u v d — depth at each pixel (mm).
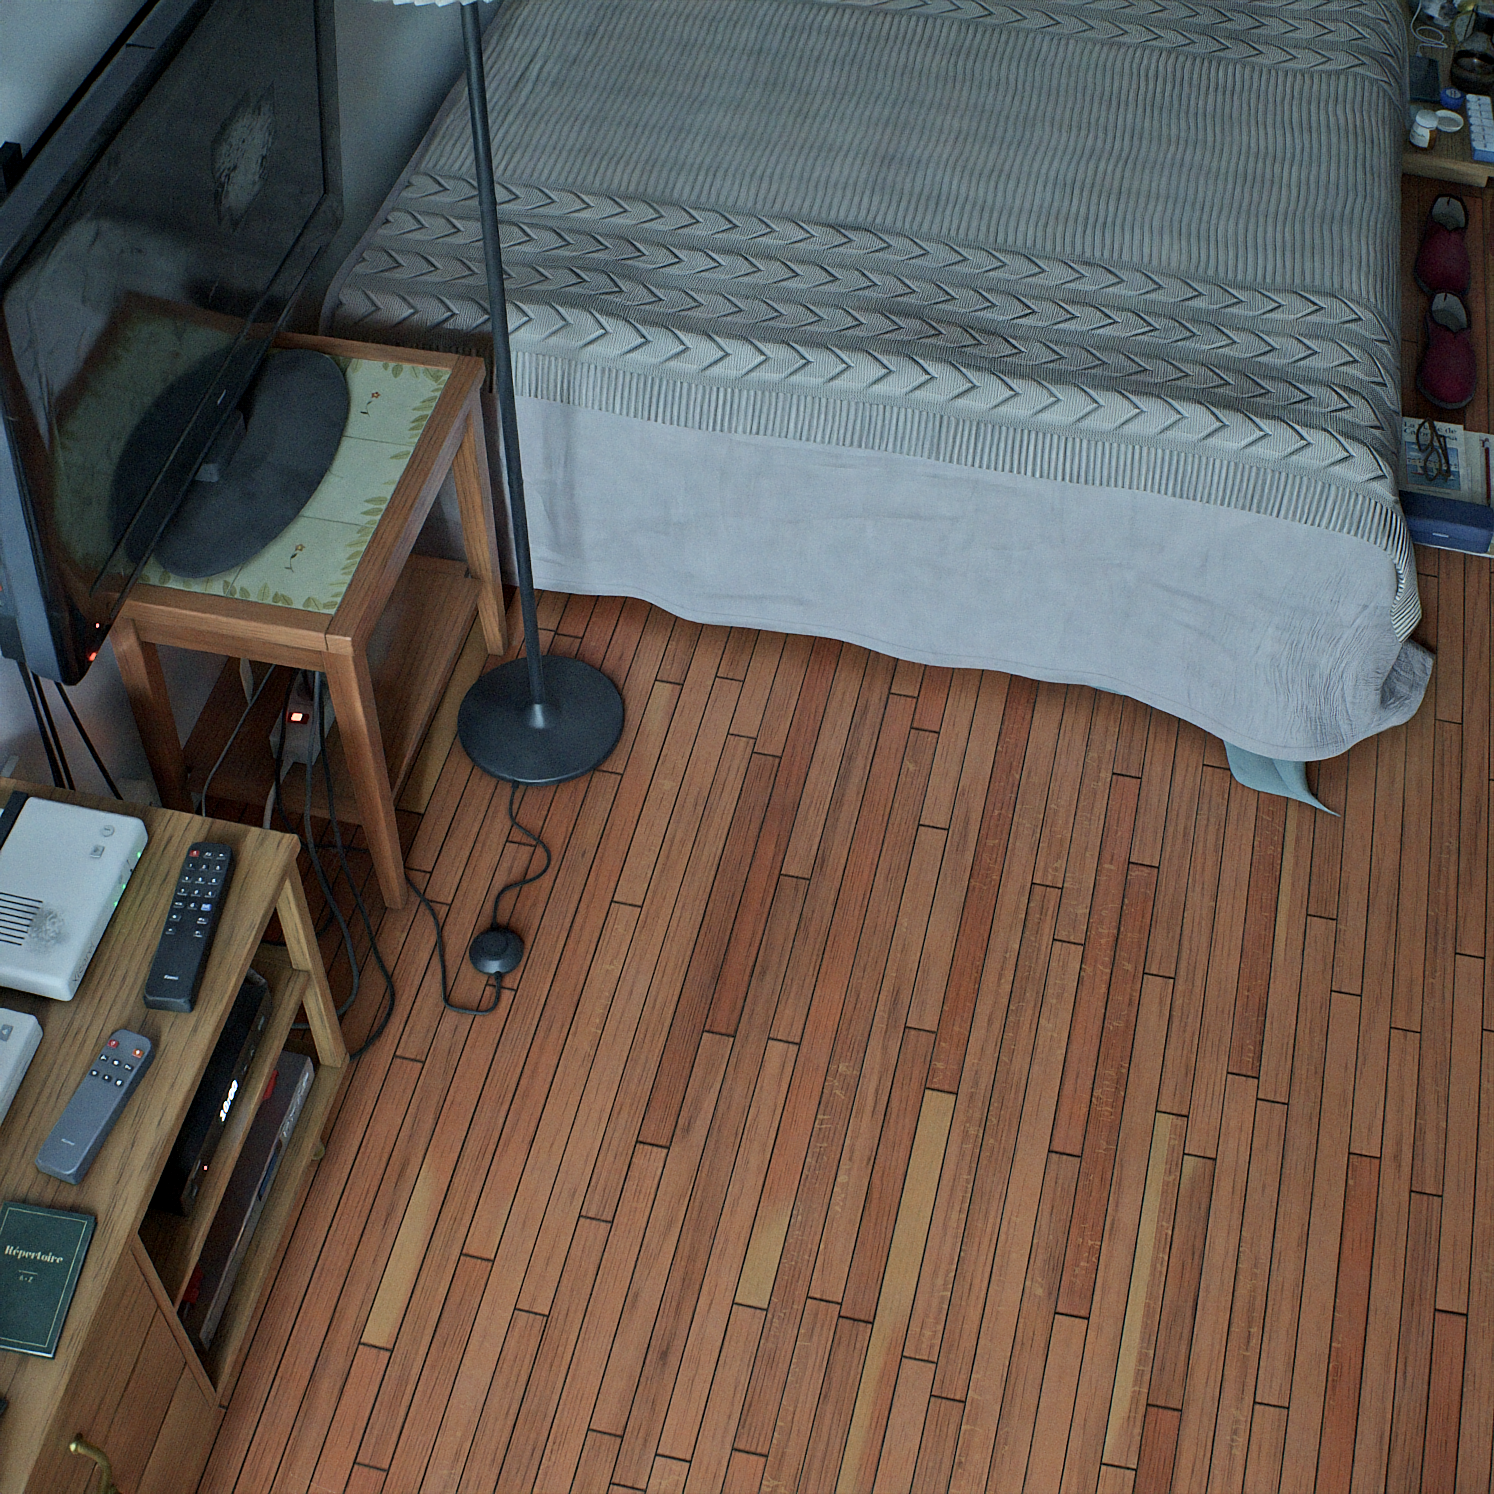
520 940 2814
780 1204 2583
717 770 3000
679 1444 2392
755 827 2939
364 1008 2762
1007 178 3118
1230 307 2931
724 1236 2557
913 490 2878
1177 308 2929
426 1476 2367
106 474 2266
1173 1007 2750
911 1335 2473
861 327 2890
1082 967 2791
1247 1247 2535
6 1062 2024
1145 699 3007
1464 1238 2533
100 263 2115
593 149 3170
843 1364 2452
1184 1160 2611
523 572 2817
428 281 2970
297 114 2564
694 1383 2439
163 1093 2045
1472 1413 2389
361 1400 2425
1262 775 2979
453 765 3010
